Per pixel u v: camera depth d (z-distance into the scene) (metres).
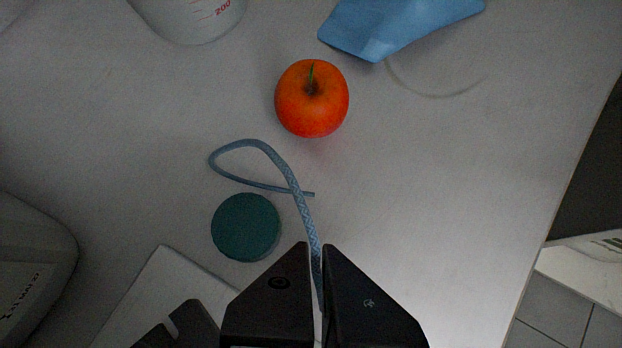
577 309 1.101
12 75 0.364
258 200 0.300
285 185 0.330
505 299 0.301
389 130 0.342
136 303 0.295
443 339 0.294
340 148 0.338
